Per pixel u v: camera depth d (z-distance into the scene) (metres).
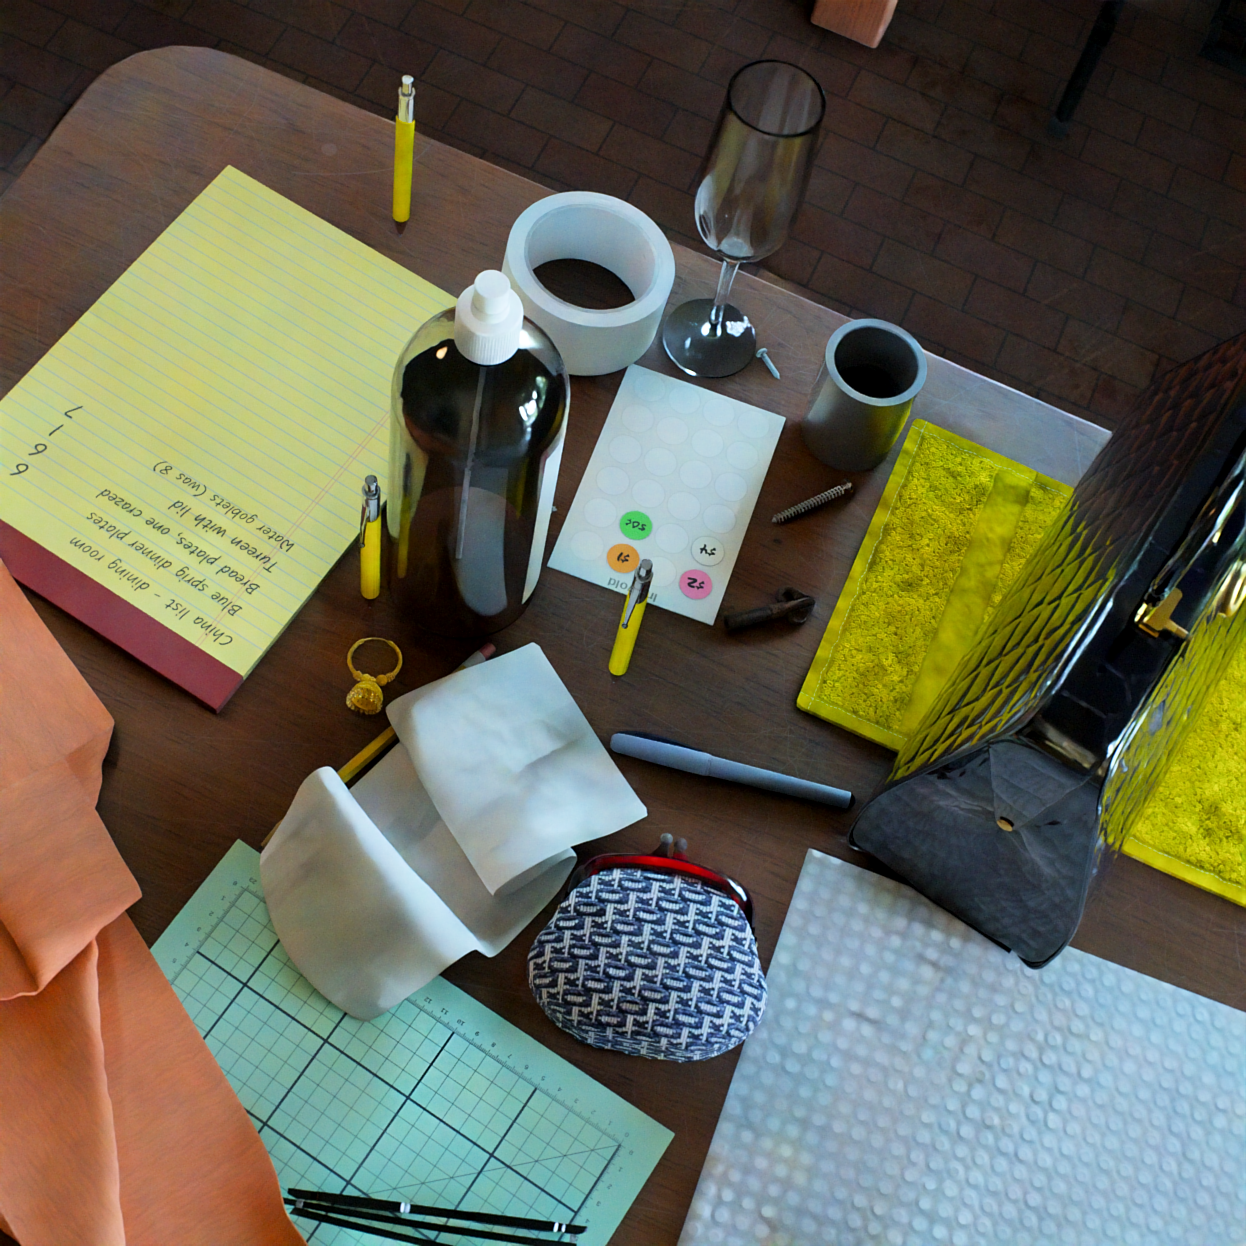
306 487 1.090
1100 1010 1.010
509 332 0.856
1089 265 2.224
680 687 1.068
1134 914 1.038
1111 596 0.899
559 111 2.235
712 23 2.327
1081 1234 0.955
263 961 0.967
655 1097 0.962
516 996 0.978
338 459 1.101
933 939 1.014
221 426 1.102
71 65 2.184
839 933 1.013
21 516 1.061
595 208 1.150
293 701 1.037
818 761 1.057
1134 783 0.927
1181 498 0.926
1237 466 0.840
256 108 1.219
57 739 1.010
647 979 0.943
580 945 0.953
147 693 1.029
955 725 0.950
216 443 1.096
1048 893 0.957
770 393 1.165
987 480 1.150
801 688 1.076
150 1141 0.919
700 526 1.115
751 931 0.978
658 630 1.083
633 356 1.153
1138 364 2.167
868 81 2.314
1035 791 0.896
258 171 1.196
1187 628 0.898
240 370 1.120
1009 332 2.165
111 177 1.181
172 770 1.011
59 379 1.103
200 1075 0.936
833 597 1.105
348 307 1.149
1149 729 0.906
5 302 1.131
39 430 1.087
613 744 1.038
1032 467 1.163
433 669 1.055
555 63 2.268
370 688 1.027
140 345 1.120
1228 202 2.295
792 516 1.127
